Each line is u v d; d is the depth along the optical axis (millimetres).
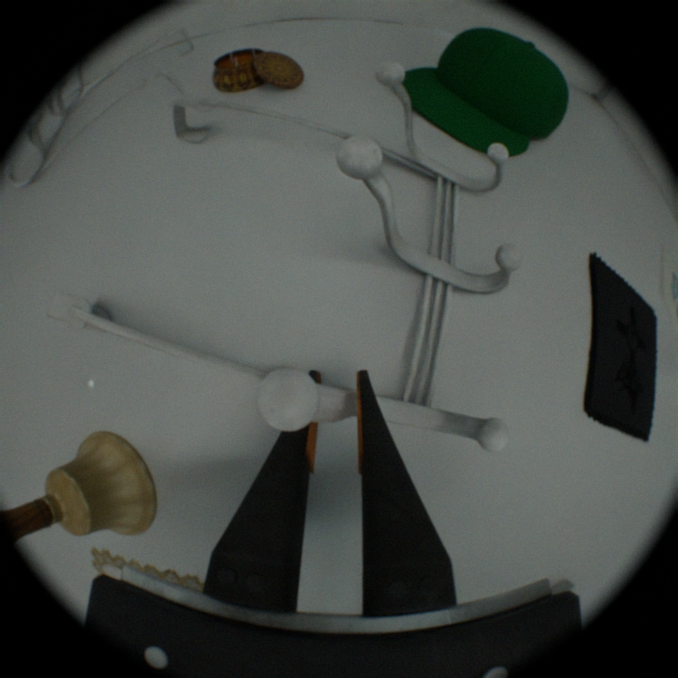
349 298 177
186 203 184
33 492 130
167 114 206
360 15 272
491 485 161
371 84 226
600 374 177
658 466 168
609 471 165
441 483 160
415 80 223
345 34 258
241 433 159
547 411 172
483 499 159
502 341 179
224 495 151
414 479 160
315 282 178
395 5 246
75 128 205
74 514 88
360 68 233
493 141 212
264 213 185
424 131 213
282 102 211
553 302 189
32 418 144
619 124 319
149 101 212
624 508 158
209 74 223
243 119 204
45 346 156
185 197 185
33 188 184
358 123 209
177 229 180
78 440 147
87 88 230
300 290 176
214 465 154
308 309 175
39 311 161
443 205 196
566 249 201
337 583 143
